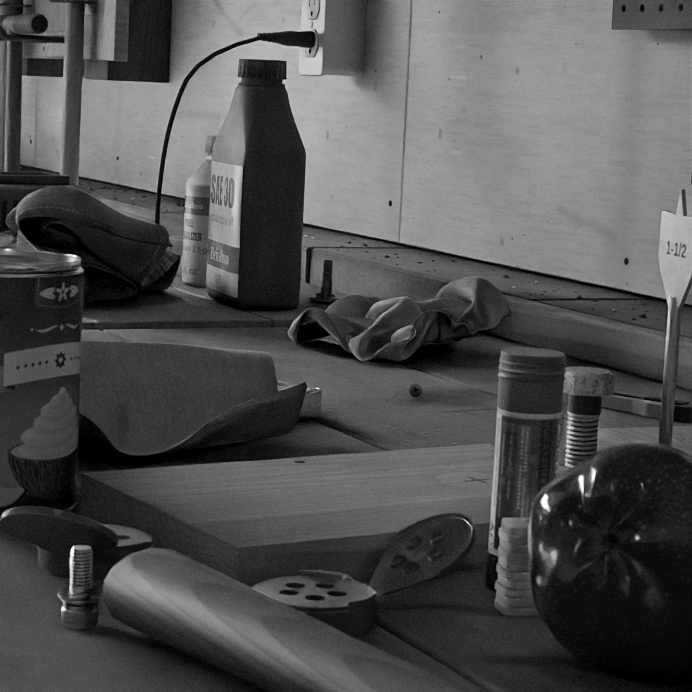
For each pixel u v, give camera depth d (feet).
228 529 2.425
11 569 2.414
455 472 2.855
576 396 2.987
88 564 2.171
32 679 1.983
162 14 7.974
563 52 5.311
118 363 3.323
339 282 5.869
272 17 7.083
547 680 2.067
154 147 8.207
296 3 6.892
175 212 7.288
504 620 2.295
